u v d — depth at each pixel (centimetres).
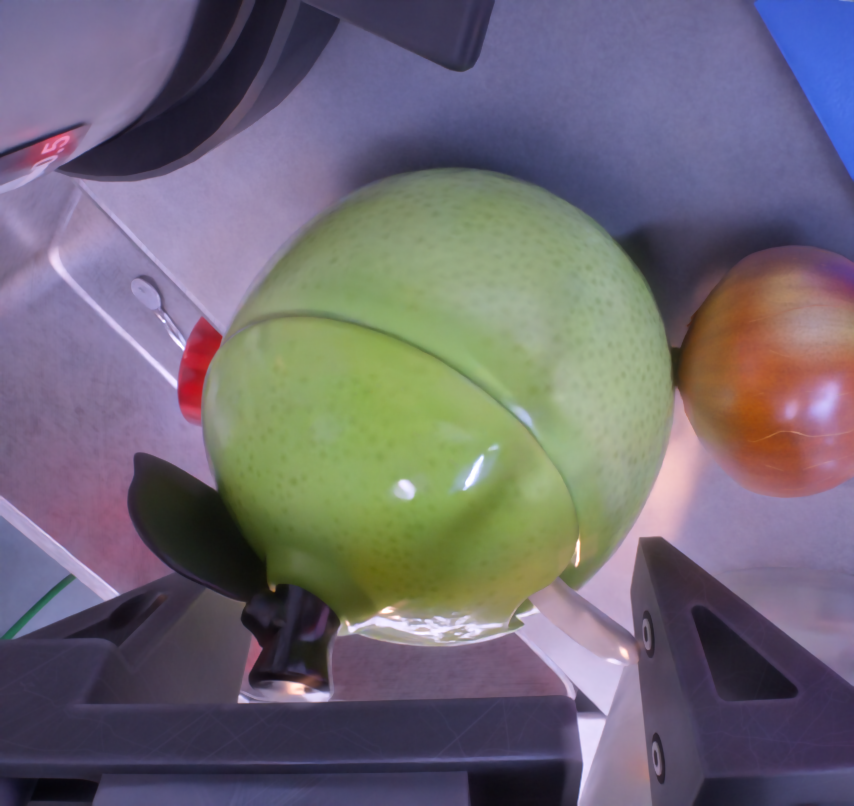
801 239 12.7
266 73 12.7
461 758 7.0
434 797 7.0
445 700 7.5
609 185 13.7
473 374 9.9
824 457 10.8
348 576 10.7
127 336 57.2
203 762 7.1
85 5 9.2
